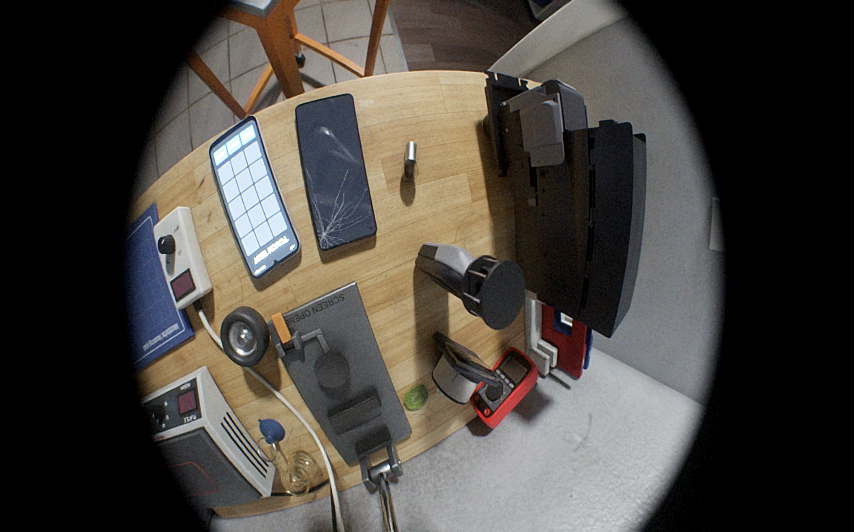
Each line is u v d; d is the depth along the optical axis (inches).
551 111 6.49
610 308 6.51
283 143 7.42
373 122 8.81
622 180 4.93
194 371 6.66
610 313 6.54
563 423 11.90
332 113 7.73
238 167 6.50
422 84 9.25
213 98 22.70
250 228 7.23
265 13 4.52
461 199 11.33
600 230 6.33
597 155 5.55
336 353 8.78
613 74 7.53
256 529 8.26
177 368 6.35
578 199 6.93
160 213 5.07
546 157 7.69
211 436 5.87
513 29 44.70
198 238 6.39
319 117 7.55
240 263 7.55
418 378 12.37
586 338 12.68
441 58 39.60
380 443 10.34
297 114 7.14
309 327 8.75
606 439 9.17
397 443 12.78
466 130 10.68
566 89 6.20
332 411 9.54
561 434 11.29
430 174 10.39
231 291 7.53
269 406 9.04
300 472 10.33
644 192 5.45
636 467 6.48
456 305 12.44
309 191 8.04
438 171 10.53
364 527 9.46
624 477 6.55
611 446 8.59
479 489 10.40
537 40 10.80
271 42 6.31
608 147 5.03
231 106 17.91
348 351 9.67
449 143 10.46
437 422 13.75
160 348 5.62
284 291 8.65
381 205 9.76
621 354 13.20
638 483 5.69
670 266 8.06
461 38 40.03
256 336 6.91
